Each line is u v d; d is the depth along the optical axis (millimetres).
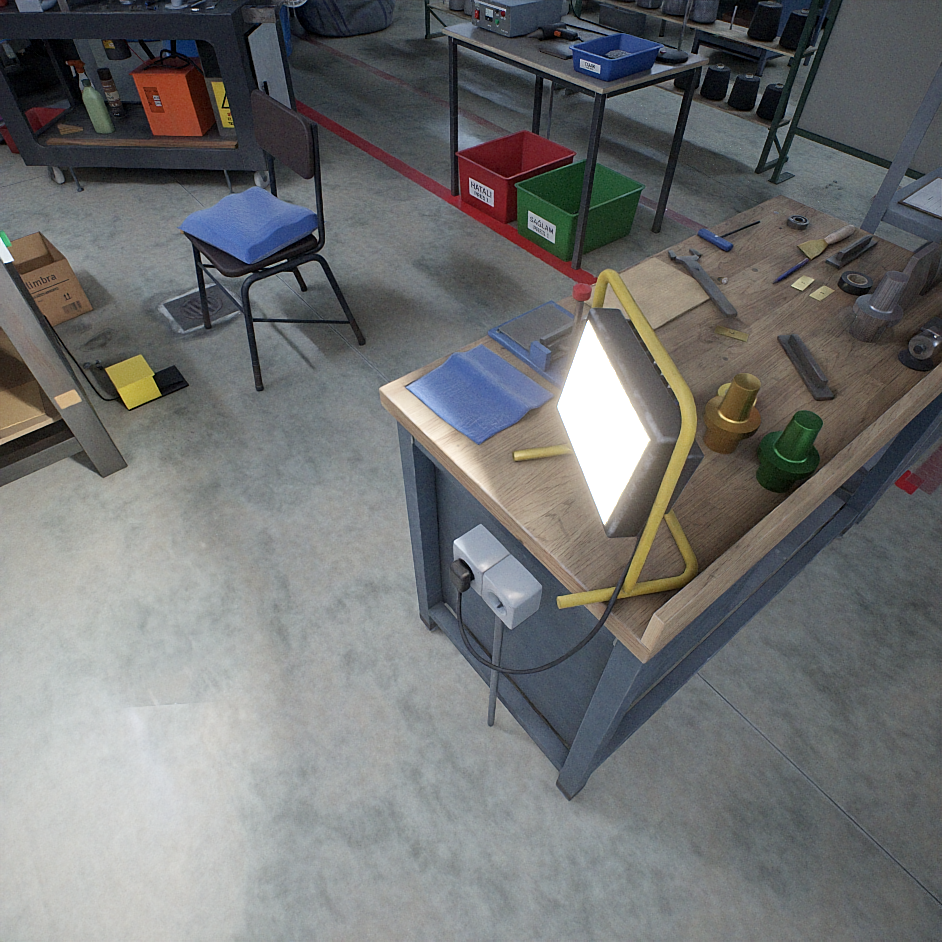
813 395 1035
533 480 909
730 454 949
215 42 2701
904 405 926
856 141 3019
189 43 4393
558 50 2451
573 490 898
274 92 3140
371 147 3661
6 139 3525
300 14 5114
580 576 804
